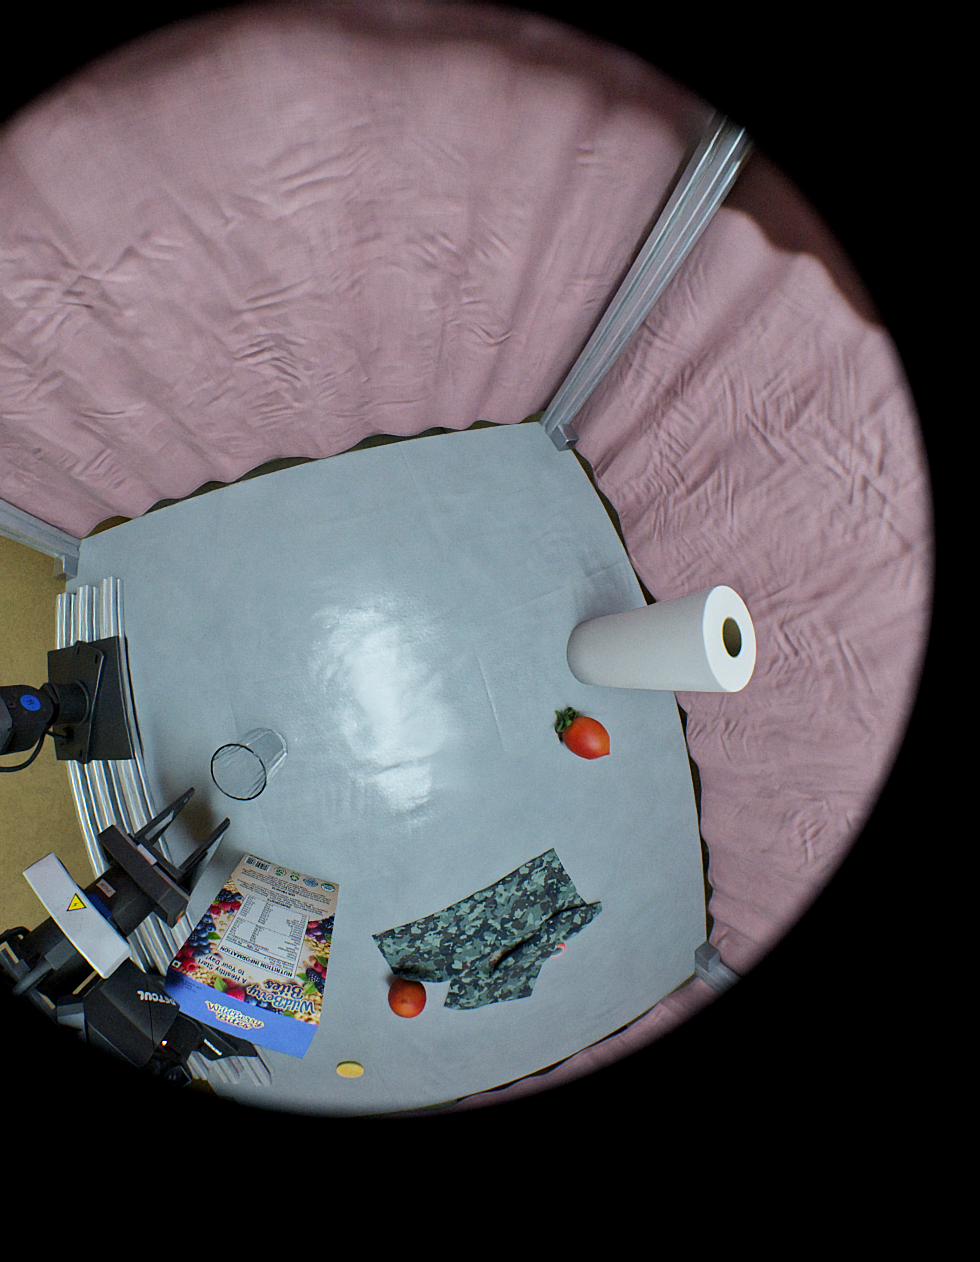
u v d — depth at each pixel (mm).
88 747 285
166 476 408
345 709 362
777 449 159
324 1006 180
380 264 230
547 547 435
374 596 412
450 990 188
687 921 175
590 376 362
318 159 120
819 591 134
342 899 262
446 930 236
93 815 269
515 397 454
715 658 157
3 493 271
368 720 357
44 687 252
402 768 334
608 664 288
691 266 167
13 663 487
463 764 333
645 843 257
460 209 174
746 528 216
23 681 501
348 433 460
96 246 120
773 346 128
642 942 179
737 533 229
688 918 178
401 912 253
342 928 242
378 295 266
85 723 296
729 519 236
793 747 141
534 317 309
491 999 174
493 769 328
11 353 152
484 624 397
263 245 178
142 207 116
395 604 408
